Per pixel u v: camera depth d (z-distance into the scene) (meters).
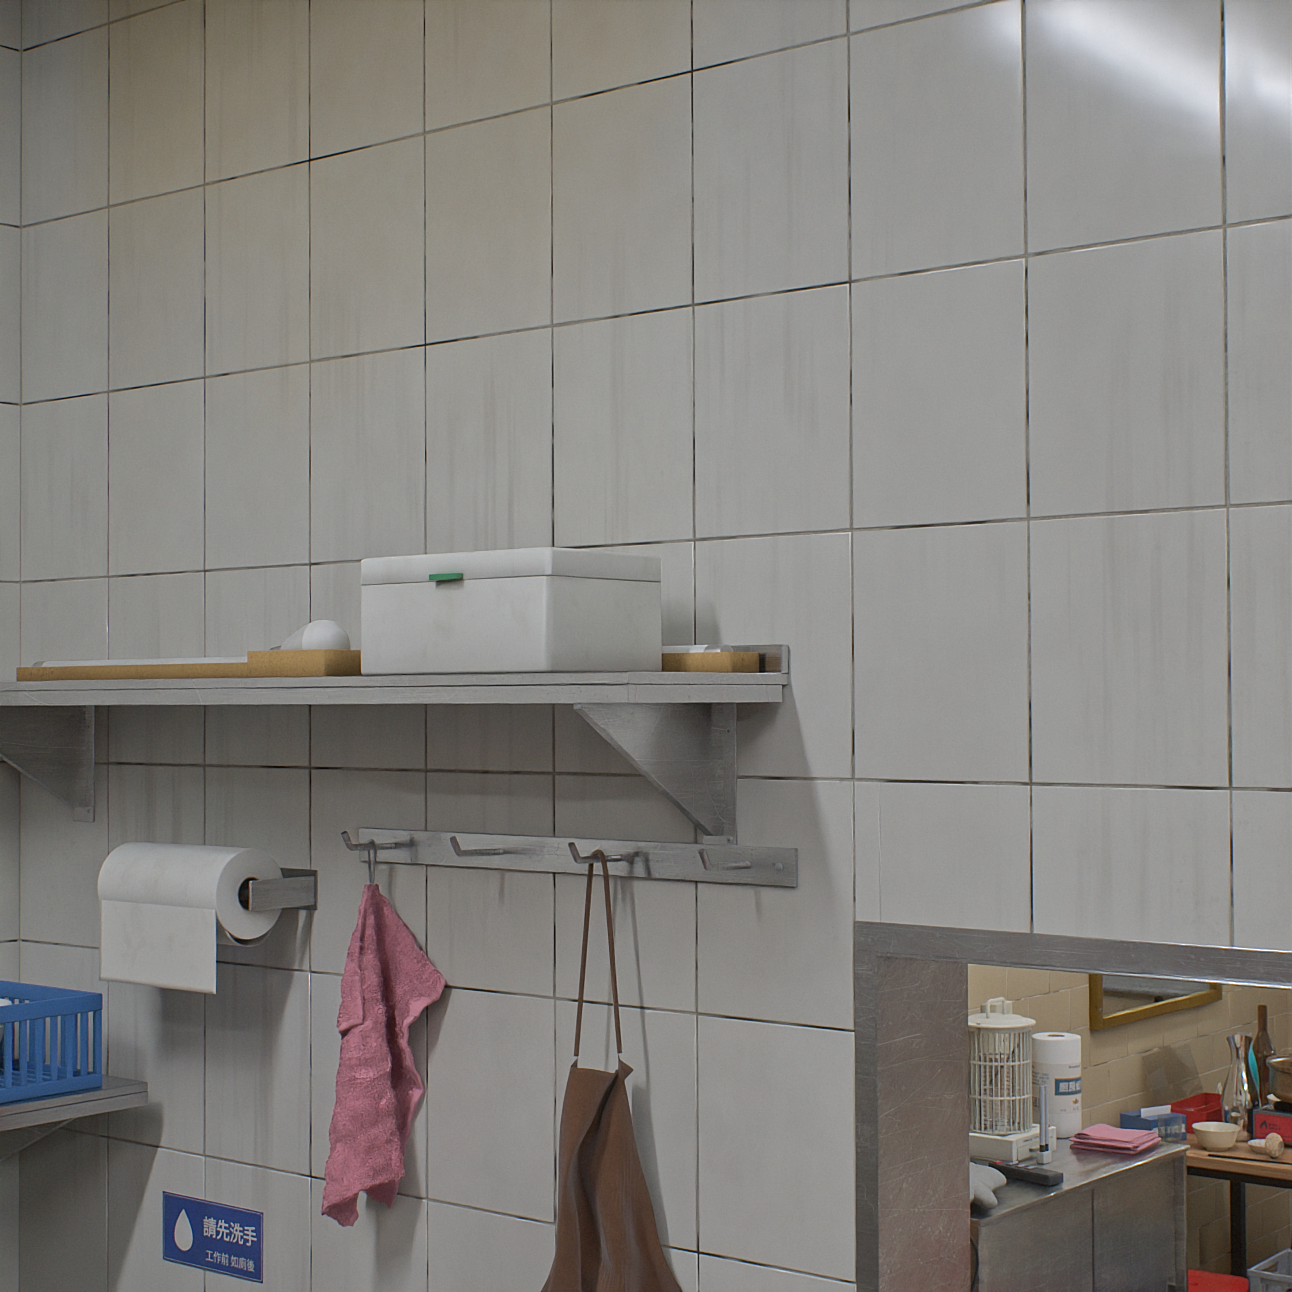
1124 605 2.048
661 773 2.256
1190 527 2.008
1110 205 2.064
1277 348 1.958
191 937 2.674
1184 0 2.020
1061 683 2.089
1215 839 1.988
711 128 2.363
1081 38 2.086
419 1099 2.609
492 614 2.206
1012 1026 4.817
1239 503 1.979
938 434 2.179
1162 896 2.020
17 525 3.135
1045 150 2.108
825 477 2.262
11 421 3.130
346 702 2.330
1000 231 2.138
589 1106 2.327
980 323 2.150
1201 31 2.008
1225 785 1.983
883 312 2.222
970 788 2.150
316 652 2.409
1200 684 2.000
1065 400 2.091
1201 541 2.001
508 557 2.193
